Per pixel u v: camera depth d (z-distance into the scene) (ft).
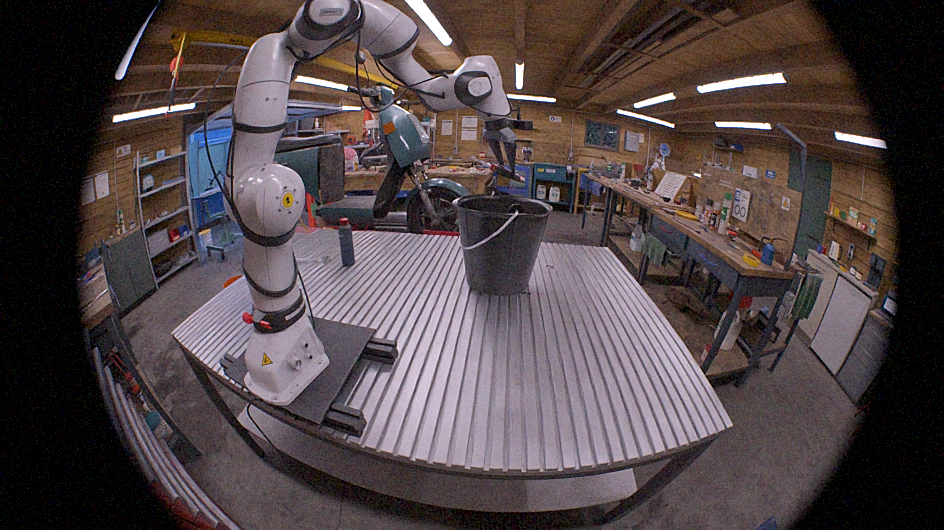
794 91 2.506
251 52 0.743
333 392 1.350
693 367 1.770
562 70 10.067
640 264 7.255
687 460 1.285
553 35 6.386
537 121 17.474
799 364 3.395
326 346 1.720
